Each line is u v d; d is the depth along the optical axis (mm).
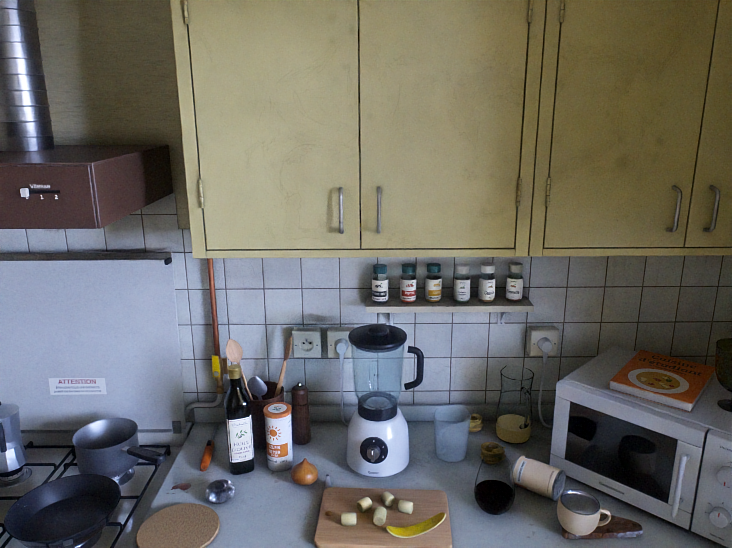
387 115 1285
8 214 1193
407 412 1821
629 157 1313
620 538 1340
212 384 1810
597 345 1782
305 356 1741
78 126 1604
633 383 1439
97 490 1481
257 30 1237
